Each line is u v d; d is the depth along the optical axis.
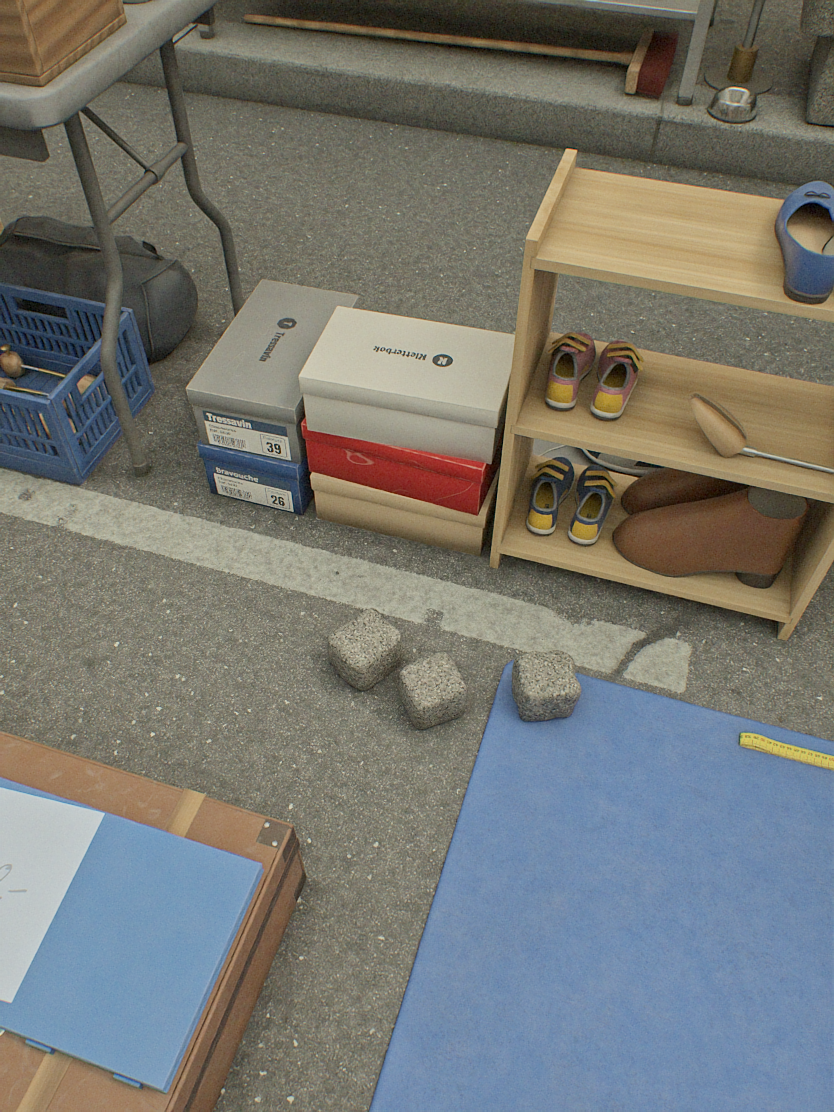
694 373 1.360
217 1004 0.929
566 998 1.091
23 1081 0.880
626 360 1.265
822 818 1.241
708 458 1.240
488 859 1.201
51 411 1.514
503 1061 1.046
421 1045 1.057
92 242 1.845
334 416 1.393
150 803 1.067
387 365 1.363
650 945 1.131
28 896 0.973
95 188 1.324
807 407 1.311
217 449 1.538
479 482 1.398
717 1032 1.068
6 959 0.931
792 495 1.346
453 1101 1.020
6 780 1.062
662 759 1.298
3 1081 0.880
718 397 1.324
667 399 1.321
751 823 1.236
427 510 1.495
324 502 1.563
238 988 0.990
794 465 1.232
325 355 1.378
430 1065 1.043
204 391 1.444
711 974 1.109
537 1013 1.080
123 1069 0.867
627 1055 1.051
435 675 1.300
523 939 1.135
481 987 1.098
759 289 1.033
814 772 1.286
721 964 1.117
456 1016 1.077
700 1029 1.070
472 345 1.396
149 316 1.789
